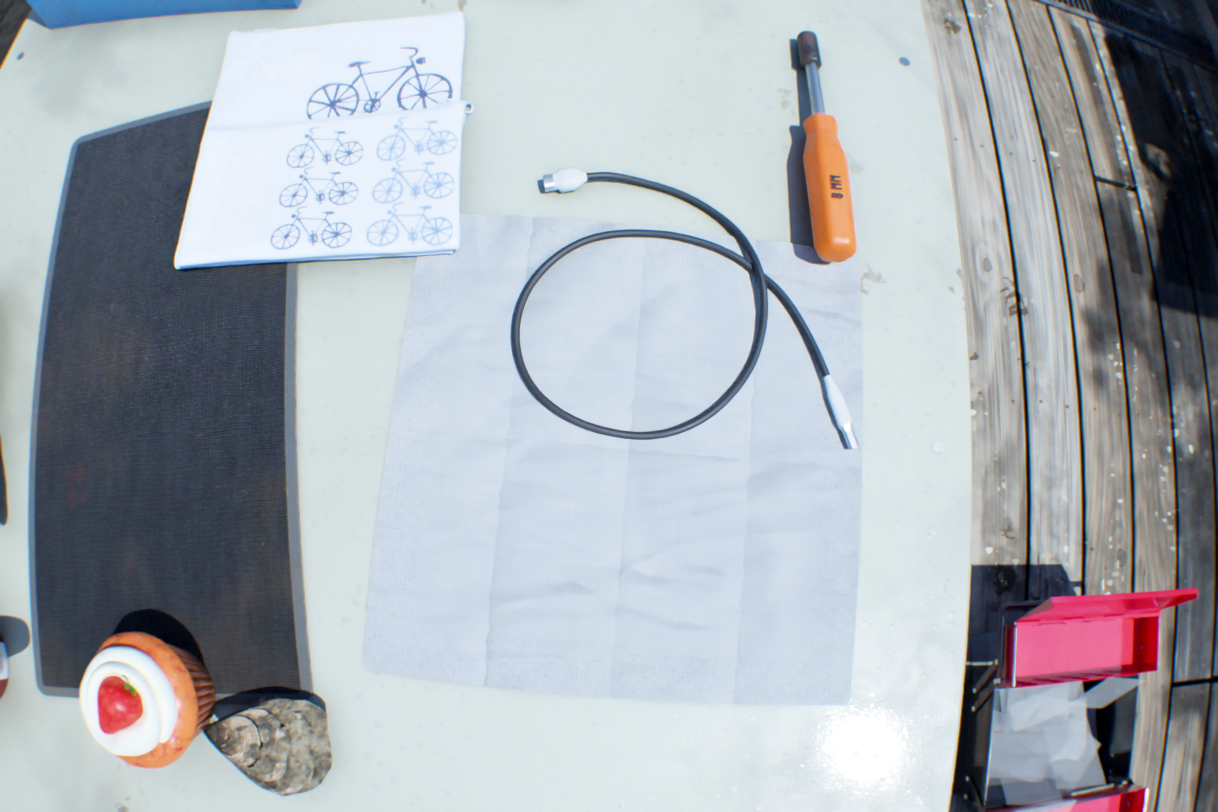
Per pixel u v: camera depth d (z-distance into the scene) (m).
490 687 0.382
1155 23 1.600
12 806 0.351
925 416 0.418
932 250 0.442
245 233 0.414
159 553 0.390
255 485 0.400
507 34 0.471
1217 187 1.462
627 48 0.470
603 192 0.445
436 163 0.427
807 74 0.456
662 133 0.455
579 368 0.418
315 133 0.434
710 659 0.385
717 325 0.425
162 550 0.390
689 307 0.427
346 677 0.381
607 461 0.408
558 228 0.437
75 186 0.442
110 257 0.430
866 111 0.464
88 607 0.381
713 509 0.402
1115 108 1.499
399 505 0.402
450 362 0.419
